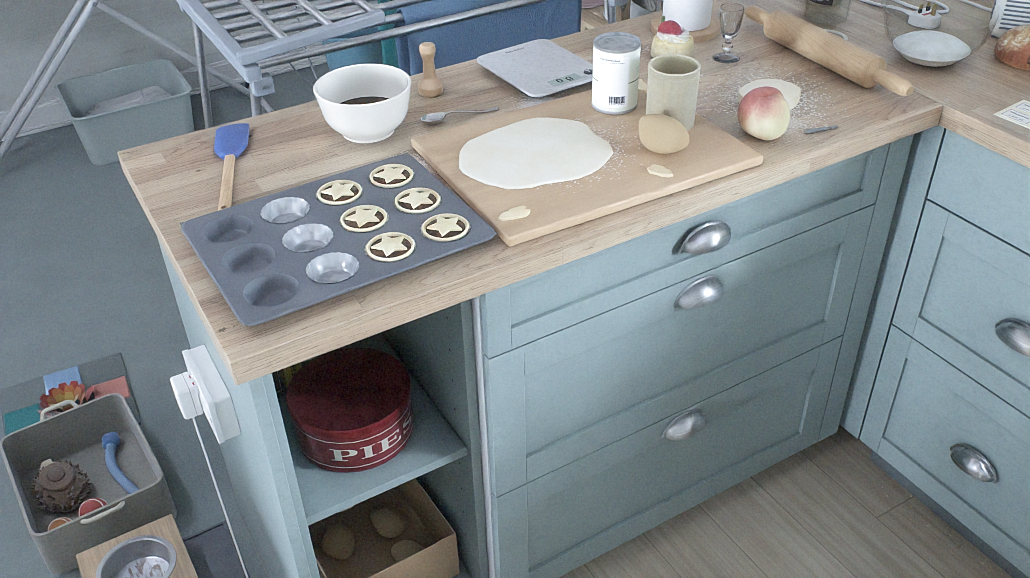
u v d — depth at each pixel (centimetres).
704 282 156.2
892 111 157.9
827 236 169.1
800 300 176.9
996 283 165.4
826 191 163.2
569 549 180.1
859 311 188.6
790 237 163.9
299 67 394.9
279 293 121.7
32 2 334.4
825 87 165.6
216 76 353.2
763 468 202.1
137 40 359.0
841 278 178.7
